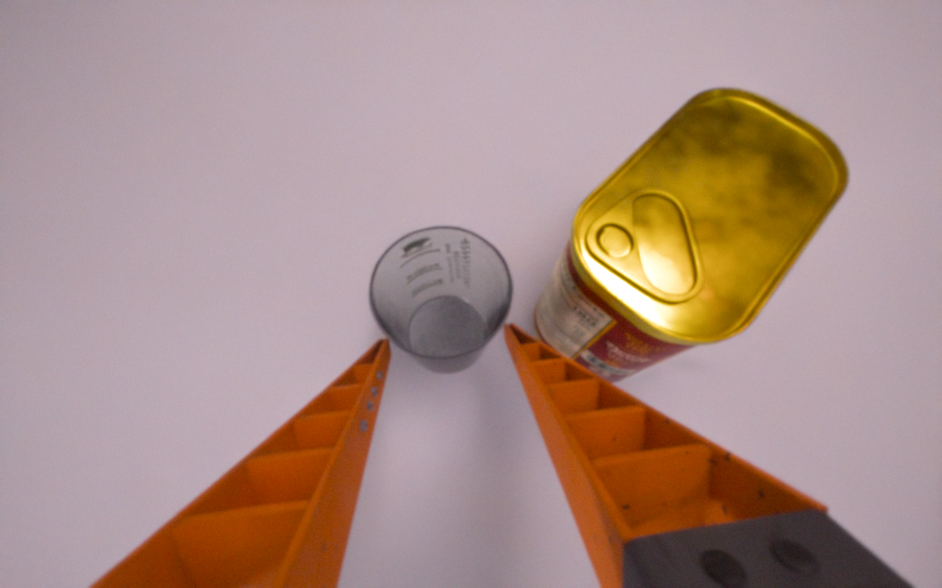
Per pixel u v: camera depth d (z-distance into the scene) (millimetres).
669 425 78
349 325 186
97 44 258
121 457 161
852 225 217
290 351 180
